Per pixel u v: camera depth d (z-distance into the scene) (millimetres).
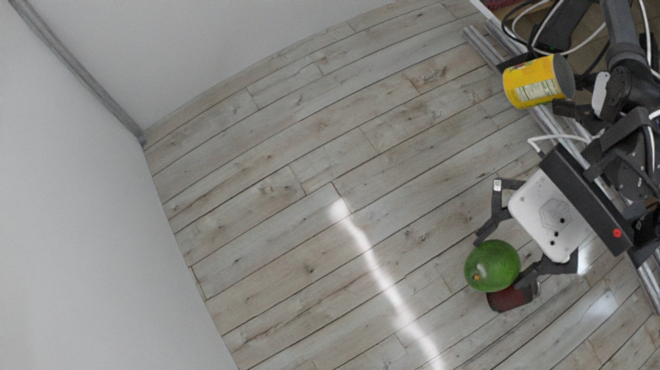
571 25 609
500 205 469
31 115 355
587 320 739
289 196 805
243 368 720
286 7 774
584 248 778
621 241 320
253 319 744
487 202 802
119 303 421
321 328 741
